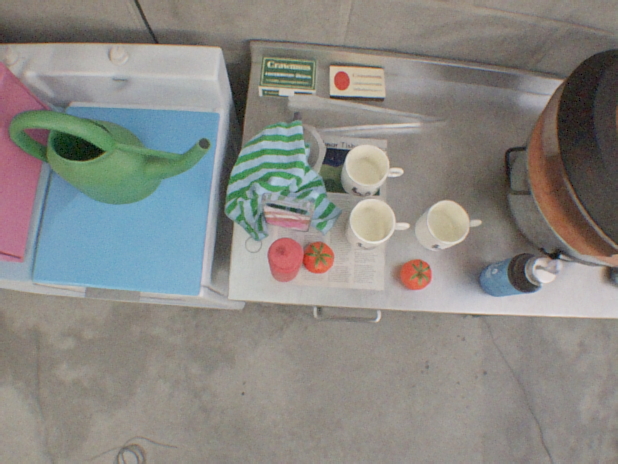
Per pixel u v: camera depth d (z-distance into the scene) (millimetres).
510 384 1546
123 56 712
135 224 753
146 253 743
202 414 1467
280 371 1513
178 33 816
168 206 763
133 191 713
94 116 791
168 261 743
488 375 1549
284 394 1497
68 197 756
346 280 789
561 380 1558
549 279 629
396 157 845
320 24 775
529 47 783
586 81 571
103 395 1458
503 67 837
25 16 751
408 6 710
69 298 1521
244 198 783
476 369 1551
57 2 718
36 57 721
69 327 1499
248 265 785
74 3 723
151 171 690
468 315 1592
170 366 1494
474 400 1527
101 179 644
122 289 731
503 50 802
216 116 804
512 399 1535
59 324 1499
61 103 826
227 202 817
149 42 846
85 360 1479
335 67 855
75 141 719
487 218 830
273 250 619
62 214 749
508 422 1516
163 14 759
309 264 752
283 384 1504
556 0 650
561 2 653
